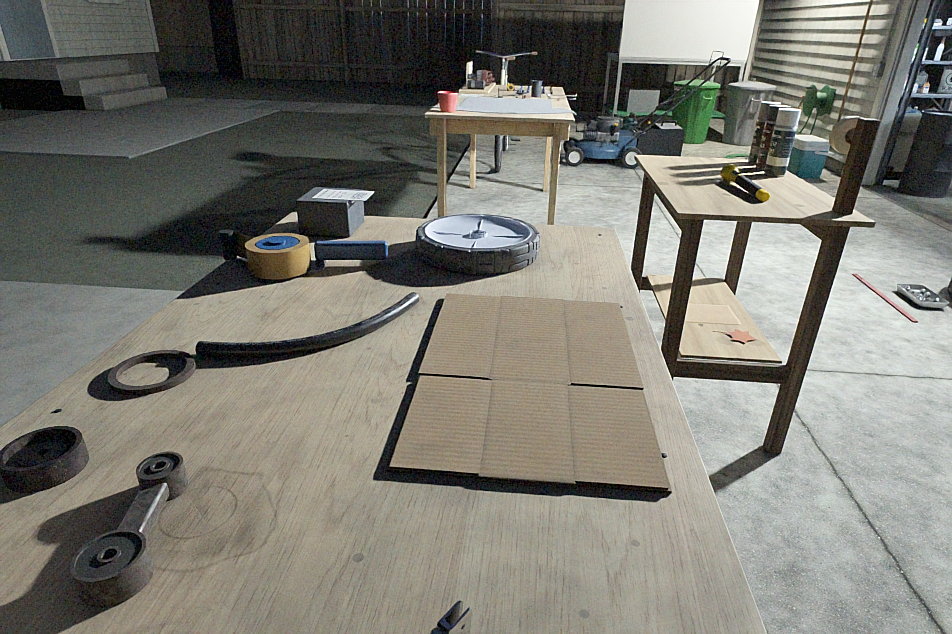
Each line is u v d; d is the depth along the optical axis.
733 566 0.502
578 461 0.608
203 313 0.911
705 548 0.519
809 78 6.473
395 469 0.597
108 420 0.664
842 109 5.642
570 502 0.566
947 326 2.774
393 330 0.875
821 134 6.120
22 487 0.557
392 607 0.459
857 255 3.645
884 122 5.153
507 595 0.471
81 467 0.589
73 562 0.455
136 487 0.570
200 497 0.560
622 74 9.462
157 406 0.690
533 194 4.797
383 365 0.785
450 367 0.770
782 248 3.731
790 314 2.852
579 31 9.243
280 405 0.697
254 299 0.961
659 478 0.588
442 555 0.505
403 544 0.515
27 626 0.438
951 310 2.939
